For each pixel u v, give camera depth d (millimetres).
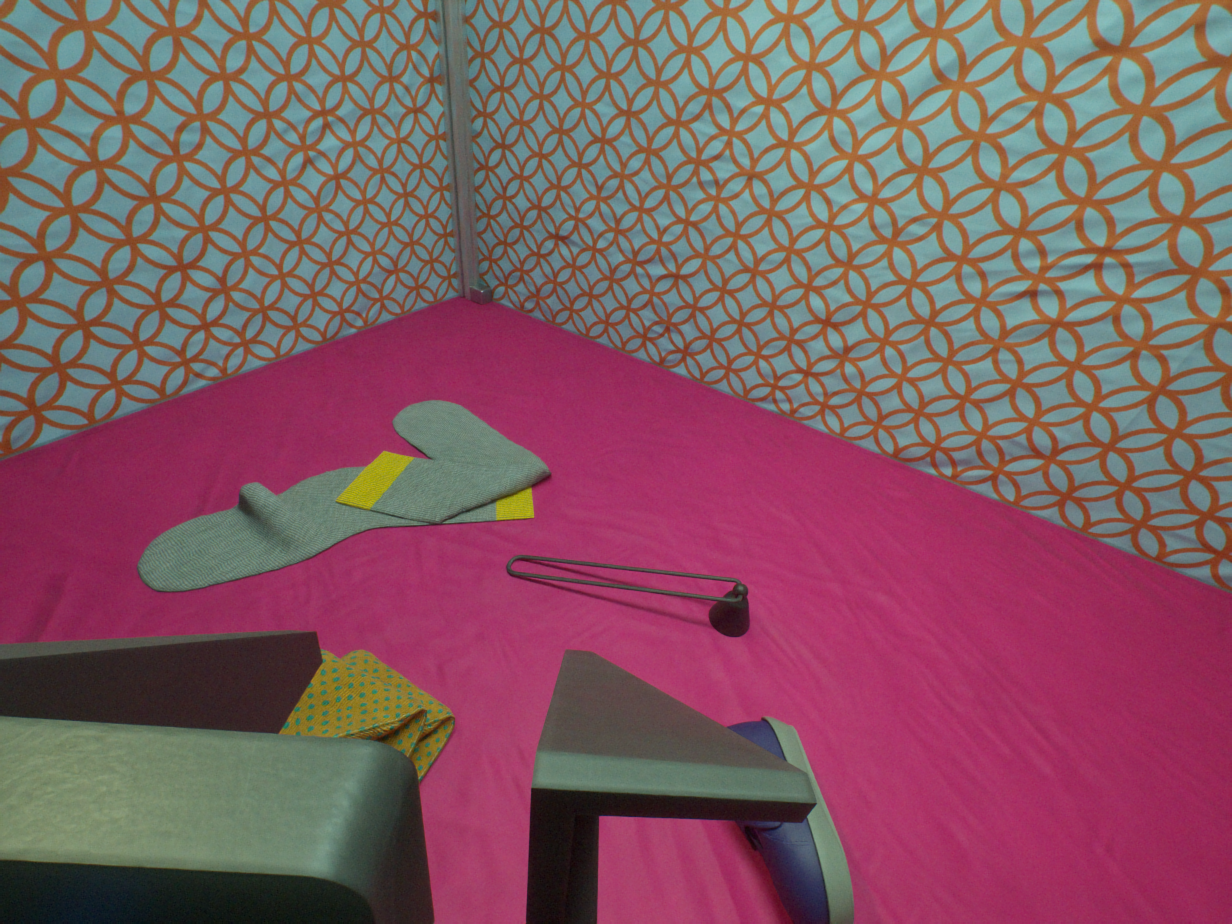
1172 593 572
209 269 637
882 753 407
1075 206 501
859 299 643
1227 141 434
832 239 627
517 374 790
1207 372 507
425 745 371
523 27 707
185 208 593
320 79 652
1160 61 433
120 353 598
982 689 458
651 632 469
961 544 599
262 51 592
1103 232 499
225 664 94
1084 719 446
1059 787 400
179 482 553
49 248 517
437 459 616
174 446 594
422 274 900
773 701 431
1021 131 497
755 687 439
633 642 460
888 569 557
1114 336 531
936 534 607
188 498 537
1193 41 420
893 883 343
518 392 752
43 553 470
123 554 478
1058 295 539
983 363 604
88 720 68
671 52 625
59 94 482
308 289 747
